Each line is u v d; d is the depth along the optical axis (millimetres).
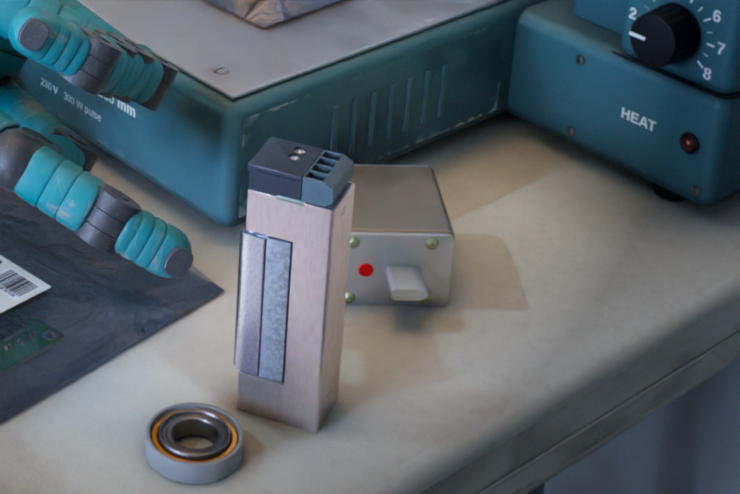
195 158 637
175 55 647
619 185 690
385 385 562
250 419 544
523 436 557
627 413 600
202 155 633
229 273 622
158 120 651
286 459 526
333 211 507
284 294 525
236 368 569
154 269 519
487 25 699
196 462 514
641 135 674
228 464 516
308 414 536
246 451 529
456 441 538
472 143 719
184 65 639
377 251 596
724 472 1013
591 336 591
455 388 562
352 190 522
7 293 579
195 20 677
